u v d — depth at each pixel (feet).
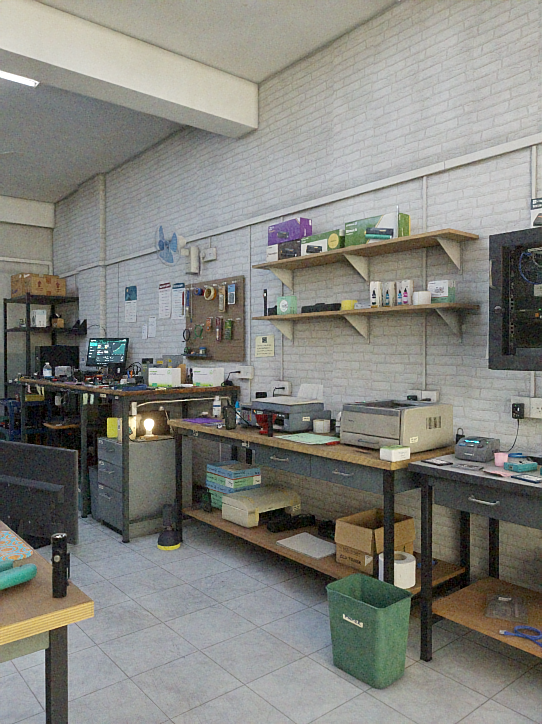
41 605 3.325
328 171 11.025
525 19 8.000
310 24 10.364
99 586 9.441
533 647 6.244
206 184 14.356
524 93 8.022
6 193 21.534
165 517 11.169
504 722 5.990
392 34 9.798
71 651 7.405
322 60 11.119
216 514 11.300
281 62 11.733
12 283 21.599
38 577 3.734
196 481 14.877
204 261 14.420
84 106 13.847
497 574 8.199
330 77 10.956
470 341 8.714
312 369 11.433
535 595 7.566
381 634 6.496
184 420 11.467
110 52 10.509
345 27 10.461
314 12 9.995
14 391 22.360
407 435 7.690
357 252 9.727
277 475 12.318
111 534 12.104
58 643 3.375
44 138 15.940
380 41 10.003
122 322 18.230
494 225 8.392
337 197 10.748
